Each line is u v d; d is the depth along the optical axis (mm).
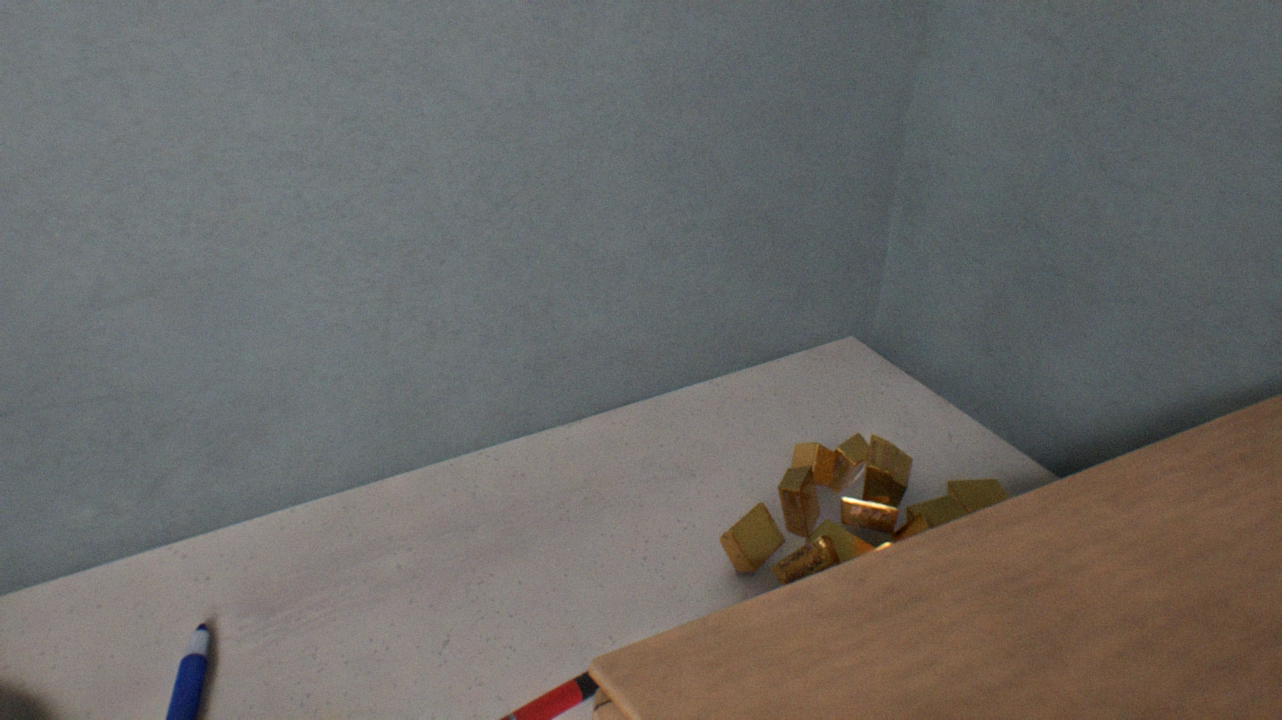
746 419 575
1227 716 139
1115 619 171
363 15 425
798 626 185
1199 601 173
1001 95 575
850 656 171
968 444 561
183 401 439
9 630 399
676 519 487
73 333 403
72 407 413
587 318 552
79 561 437
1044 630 170
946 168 621
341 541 459
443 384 514
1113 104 509
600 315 557
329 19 418
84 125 379
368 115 442
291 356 460
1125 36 498
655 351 590
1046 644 166
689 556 462
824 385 616
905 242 664
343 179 445
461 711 374
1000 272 592
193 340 432
